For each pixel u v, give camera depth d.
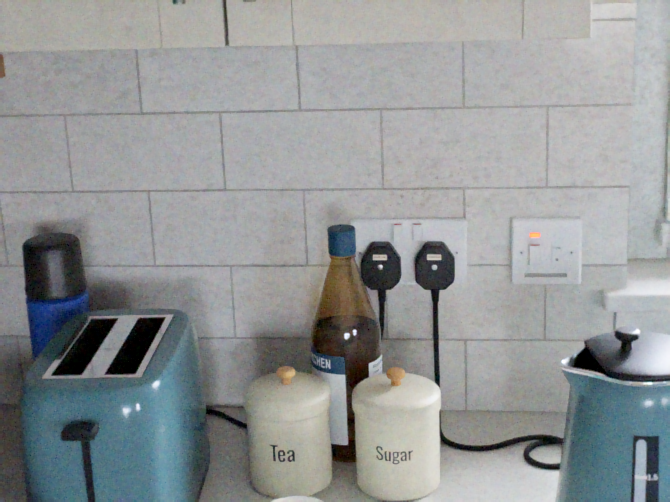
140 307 1.532
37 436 1.168
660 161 1.510
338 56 1.403
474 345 1.491
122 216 1.497
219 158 1.459
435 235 1.444
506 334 1.481
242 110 1.437
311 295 1.498
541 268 1.440
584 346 1.158
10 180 1.502
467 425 1.478
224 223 1.483
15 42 1.092
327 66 1.408
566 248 1.429
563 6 1.022
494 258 1.454
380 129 1.423
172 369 1.218
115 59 1.438
